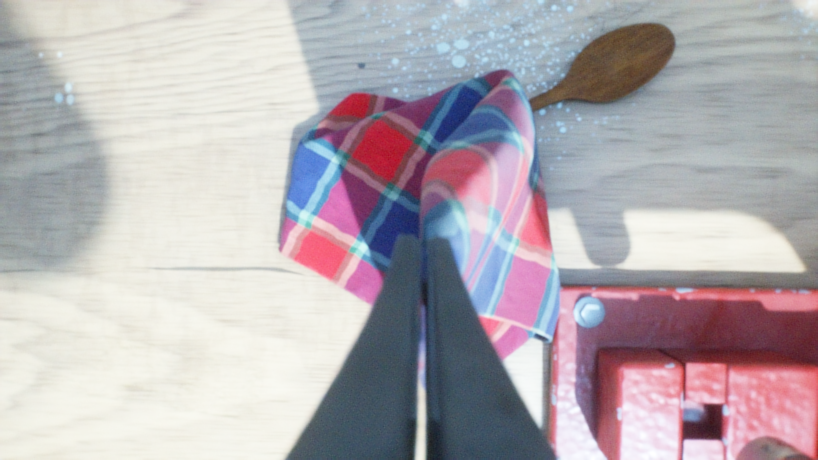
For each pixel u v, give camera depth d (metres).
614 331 0.321
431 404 0.075
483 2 0.334
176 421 0.346
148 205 0.344
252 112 0.341
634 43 0.322
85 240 0.346
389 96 0.337
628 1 0.331
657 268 0.333
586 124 0.333
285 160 0.340
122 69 0.343
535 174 0.292
